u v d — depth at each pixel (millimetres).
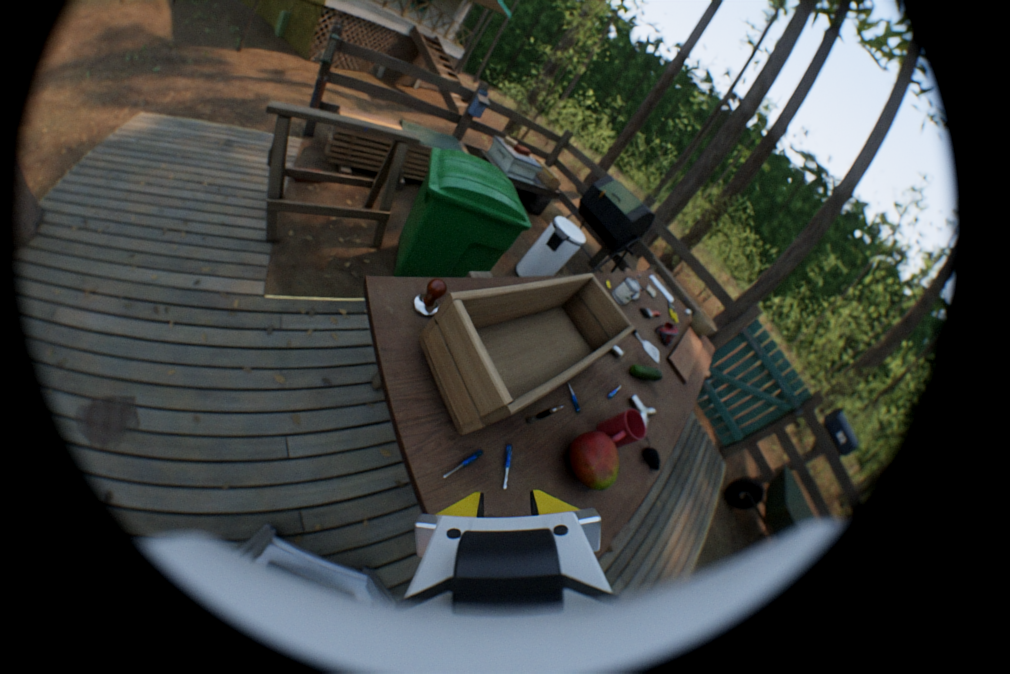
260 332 882
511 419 454
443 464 332
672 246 2434
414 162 2306
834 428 735
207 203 1117
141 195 815
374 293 541
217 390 605
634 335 928
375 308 514
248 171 1489
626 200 2264
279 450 594
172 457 324
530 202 3479
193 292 779
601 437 397
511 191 1360
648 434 545
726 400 1607
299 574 248
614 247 2336
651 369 723
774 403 1214
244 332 834
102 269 475
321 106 2186
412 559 484
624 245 2344
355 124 1233
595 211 2444
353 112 2074
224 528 272
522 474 363
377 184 1748
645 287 1403
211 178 1244
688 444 1436
